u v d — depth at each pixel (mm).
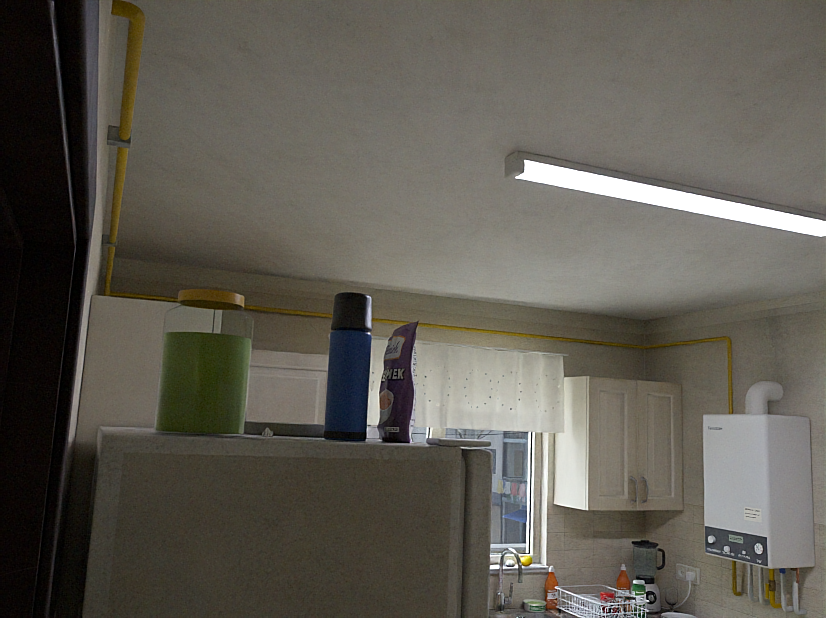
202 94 1721
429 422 3945
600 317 4613
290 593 1144
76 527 1674
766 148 1888
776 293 3708
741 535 3515
